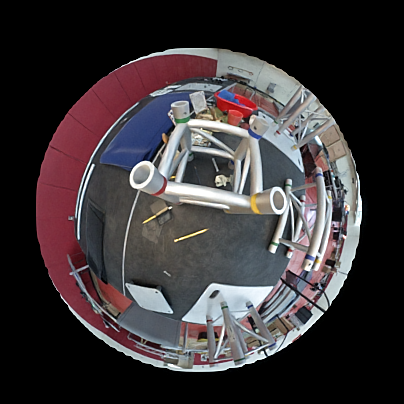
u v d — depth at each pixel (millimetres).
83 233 391
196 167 408
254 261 389
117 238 394
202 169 408
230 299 368
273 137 413
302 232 992
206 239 395
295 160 407
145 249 392
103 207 401
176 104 127
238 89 1210
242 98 319
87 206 399
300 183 409
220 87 462
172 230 397
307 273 833
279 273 382
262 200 131
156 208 384
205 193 171
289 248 368
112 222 397
